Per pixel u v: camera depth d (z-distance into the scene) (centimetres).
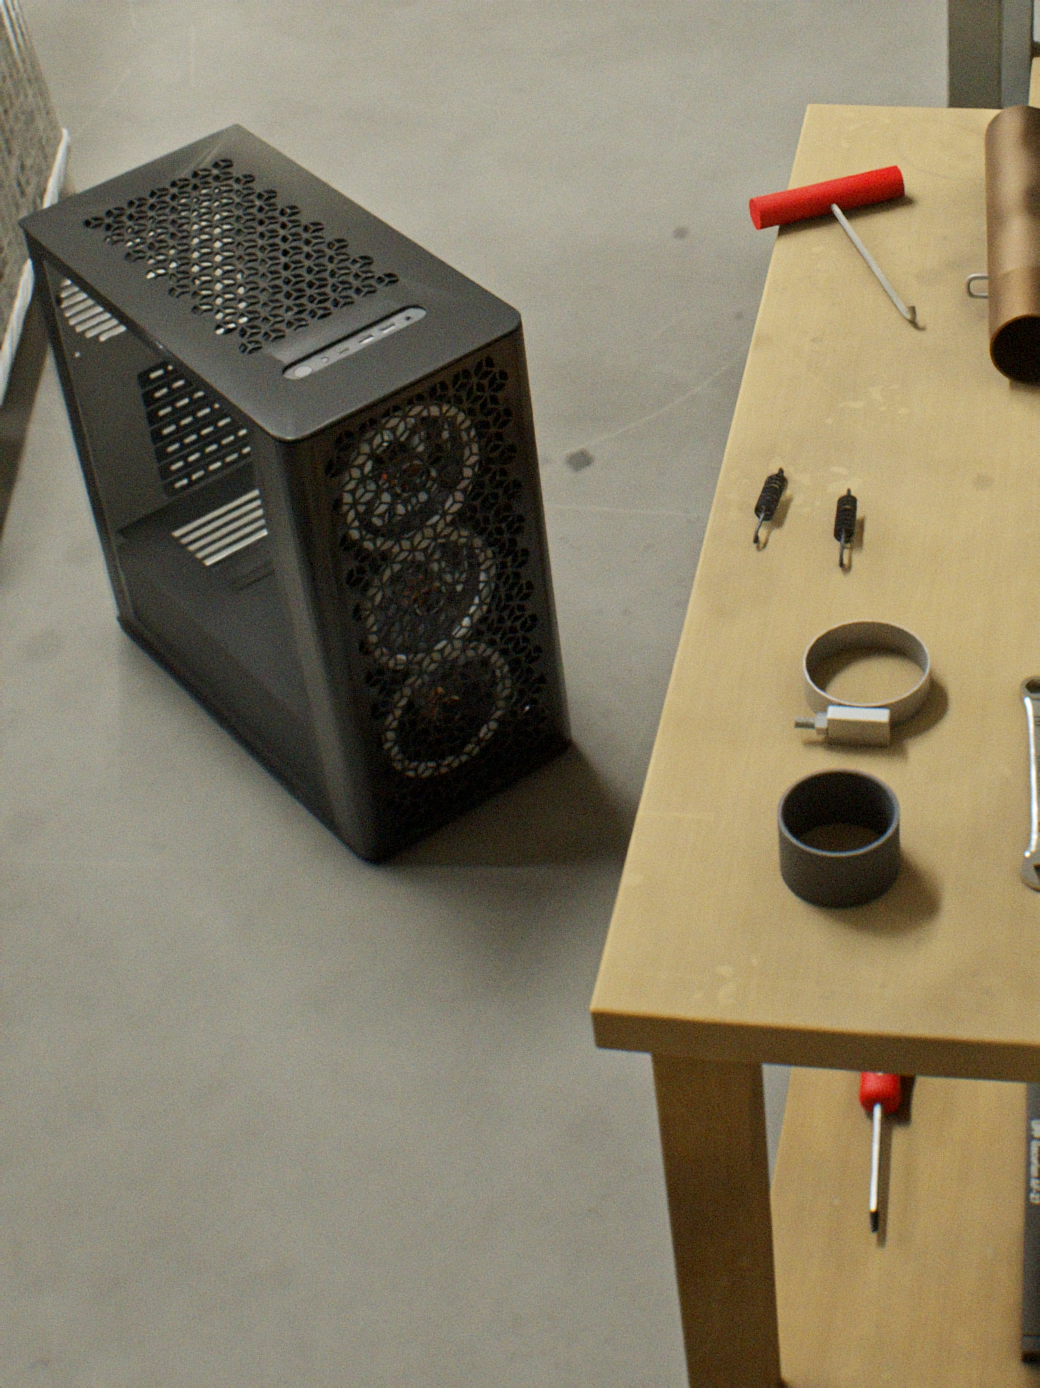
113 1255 158.3
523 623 197.4
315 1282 156.2
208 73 305.4
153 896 188.1
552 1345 151.3
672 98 293.2
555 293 259.1
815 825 112.7
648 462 233.6
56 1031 176.1
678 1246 116.6
